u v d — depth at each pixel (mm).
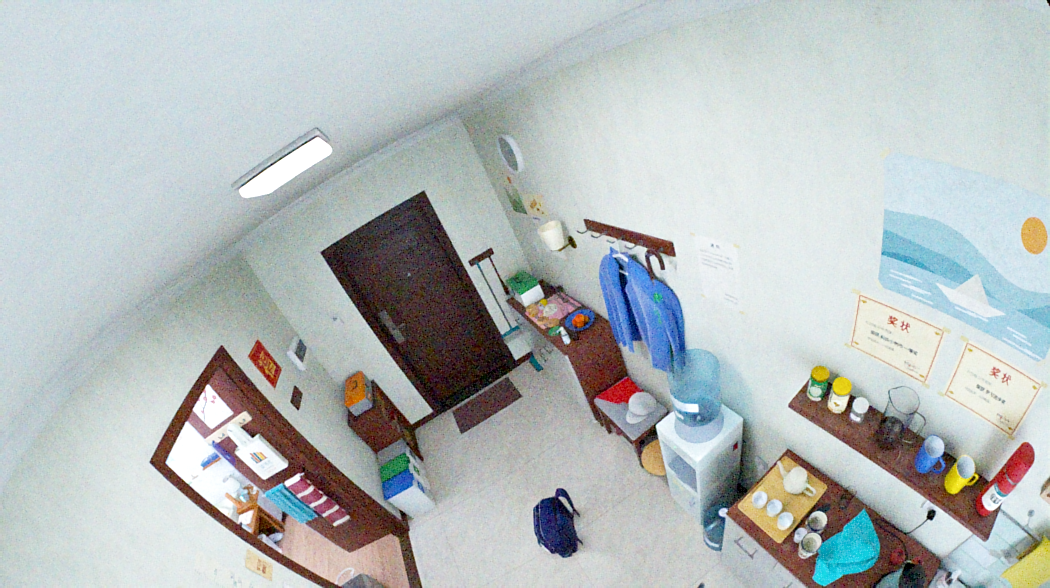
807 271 869
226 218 1025
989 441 331
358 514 2480
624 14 828
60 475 349
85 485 438
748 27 602
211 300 1800
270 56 255
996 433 308
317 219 2739
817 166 673
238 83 261
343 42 333
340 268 2953
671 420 1657
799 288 927
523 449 3009
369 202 2874
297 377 2522
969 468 371
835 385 829
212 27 146
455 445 3350
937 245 435
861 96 460
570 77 1361
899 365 643
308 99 469
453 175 3080
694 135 1003
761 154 818
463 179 3127
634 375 2665
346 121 831
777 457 1406
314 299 2939
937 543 490
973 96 203
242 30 178
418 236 3303
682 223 1310
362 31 331
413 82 792
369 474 2721
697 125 966
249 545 1052
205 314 1672
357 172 2737
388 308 3416
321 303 2977
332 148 1153
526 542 2251
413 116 1567
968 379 411
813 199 736
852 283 728
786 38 537
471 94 1814
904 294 571
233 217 1124
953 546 407
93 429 582
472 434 3394
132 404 838
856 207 621
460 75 1015
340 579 2351
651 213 1455
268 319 2521
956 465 400
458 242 3306
